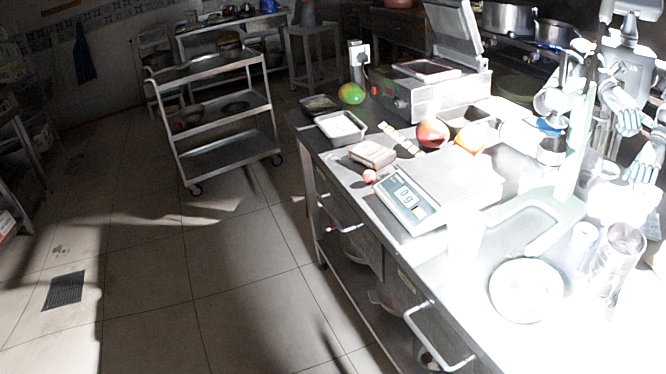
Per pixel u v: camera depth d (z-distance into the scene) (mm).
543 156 676
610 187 835
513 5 2524
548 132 1085
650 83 900
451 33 1337
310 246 2022
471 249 748
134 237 2120
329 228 2145
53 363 1228
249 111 2466
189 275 1840
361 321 1555
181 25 4129
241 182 2639
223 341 1462
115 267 1859
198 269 1883
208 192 2550
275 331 1523
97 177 2832
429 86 1225
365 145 1118
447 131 1098
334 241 1737
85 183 2749
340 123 1260
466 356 594
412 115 1243
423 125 1106
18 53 3073
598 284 555
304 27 3782
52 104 3774
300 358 1389
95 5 3590
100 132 3760
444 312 636
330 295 1706
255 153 2692
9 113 2061
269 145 2784
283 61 4651
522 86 3082
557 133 1073
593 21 2253
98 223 2243
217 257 1969
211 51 4614
